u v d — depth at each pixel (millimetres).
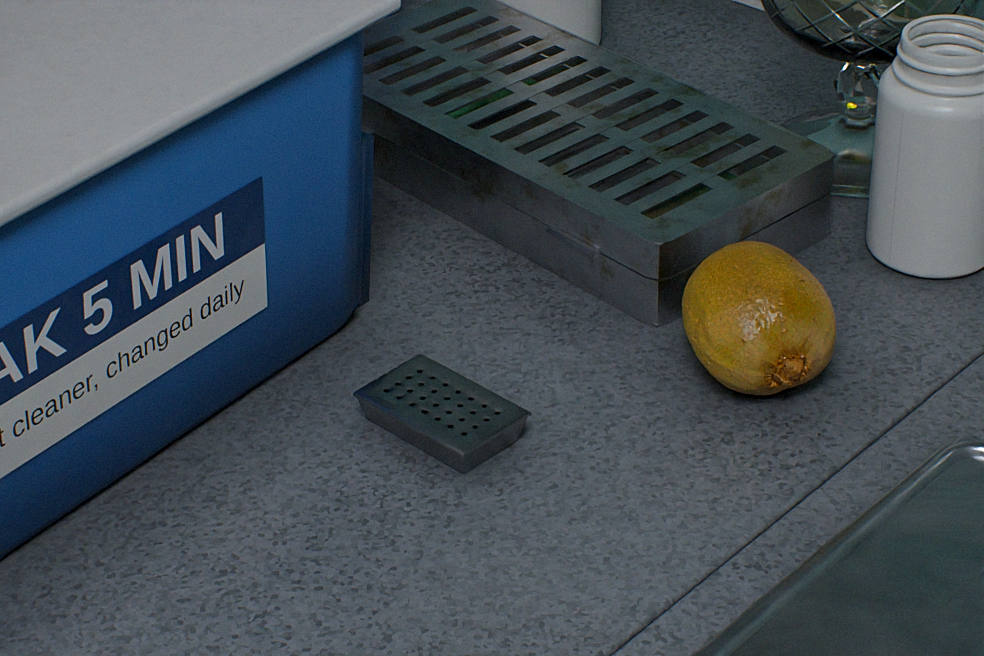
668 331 764
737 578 651
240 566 661
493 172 801
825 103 904
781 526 672
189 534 674
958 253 780
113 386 672
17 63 677
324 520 679
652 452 705
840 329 763
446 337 763
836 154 798
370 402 712
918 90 755
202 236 680
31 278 625
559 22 924
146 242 660
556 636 631
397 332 766
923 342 755
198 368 705
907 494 671
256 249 705
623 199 841
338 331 768
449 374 724
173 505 686
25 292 625
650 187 849
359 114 728
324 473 699
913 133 759
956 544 654
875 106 901
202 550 667
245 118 676
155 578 657
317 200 723
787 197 786
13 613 644
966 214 772
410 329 768
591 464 700
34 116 647
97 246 643
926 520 663
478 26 929
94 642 633
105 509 685
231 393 725
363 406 719
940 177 763
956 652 610
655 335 762
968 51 777
